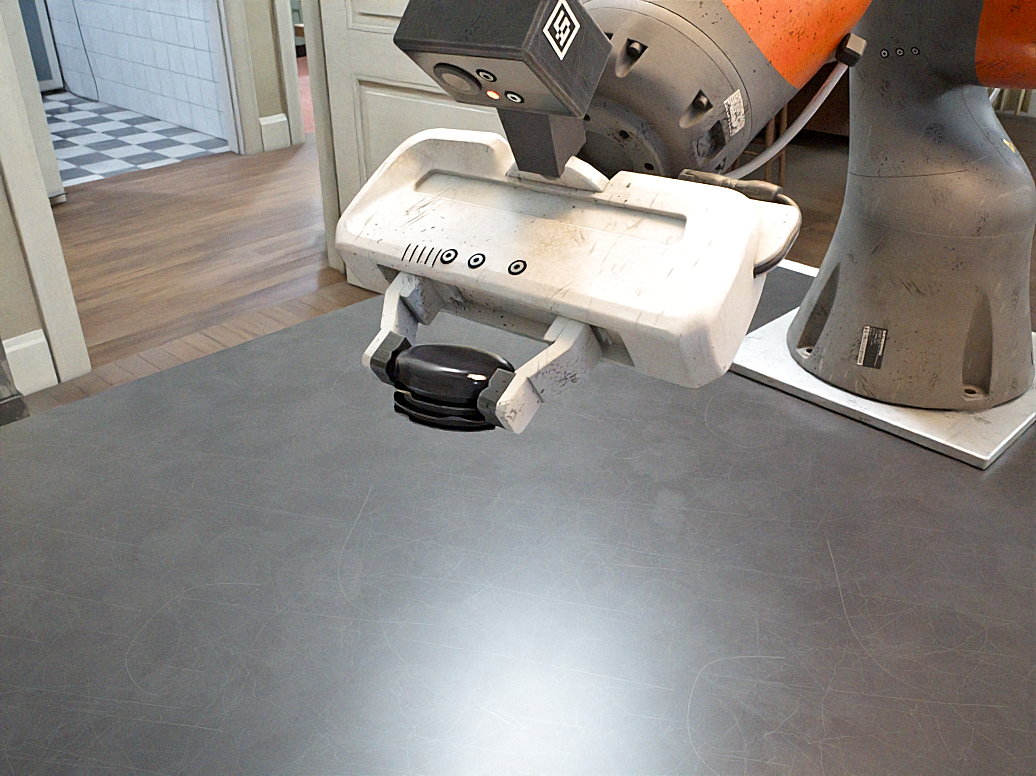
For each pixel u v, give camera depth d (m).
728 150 0.420
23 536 0.738
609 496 0.782
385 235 0.427
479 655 0.624
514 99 0.361
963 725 0.572
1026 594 0.675
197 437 0.866
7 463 0.829
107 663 0.619
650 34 0.394
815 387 0.919
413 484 0.799
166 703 0.589
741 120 0.415
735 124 0.413
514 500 0.778
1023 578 0.690
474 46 0.332
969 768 0.545
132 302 3.234
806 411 0.904
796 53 0.424
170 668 0.615
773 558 0.711
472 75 0.356
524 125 0.381
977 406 0.878
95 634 0.643
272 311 3.164
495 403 0.359
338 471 0.816
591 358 0.372
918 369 0.873
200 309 3.181
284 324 3.076
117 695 0.595
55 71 6.243
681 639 0.637
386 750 0.557
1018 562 0.706
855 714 0.580
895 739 0.563
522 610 0.662
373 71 2.888
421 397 0.374
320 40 3.060
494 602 0.670
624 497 0.781
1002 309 0.864
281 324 3.074
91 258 3.603
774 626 0.648
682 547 0.723
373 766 0.547
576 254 0.375
